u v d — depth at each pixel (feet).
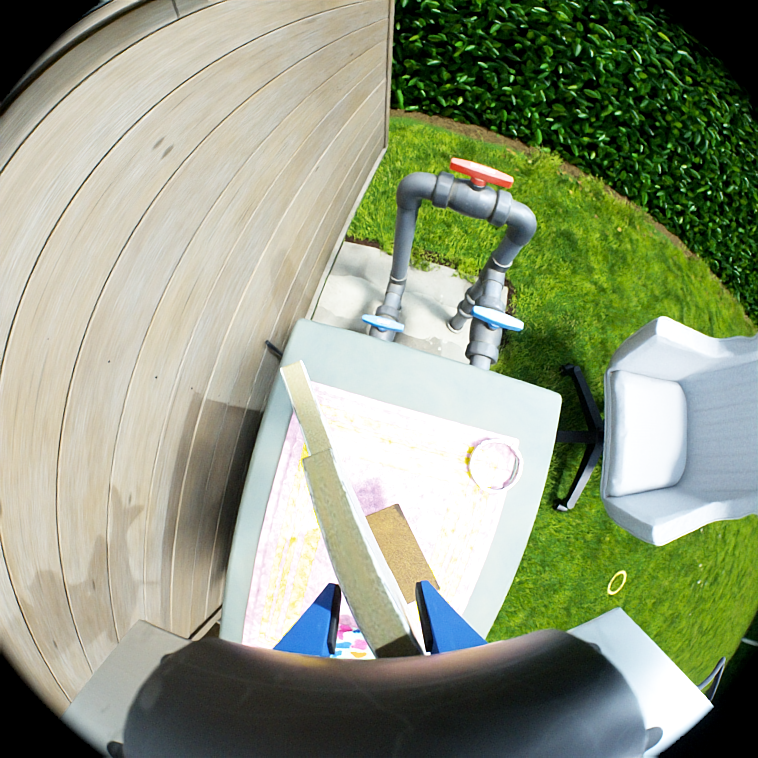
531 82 3.096
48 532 0.552
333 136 2.442
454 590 1.054
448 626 0.226
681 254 4.294
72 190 0.466
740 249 2.853
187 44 0.447
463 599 1.044
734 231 2.682
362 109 2.757
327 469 0.393
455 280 3.929
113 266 0.858
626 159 3.678
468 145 4.594
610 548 3.201
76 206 0.523
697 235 3.935
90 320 0.816
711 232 3.479
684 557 2.947
